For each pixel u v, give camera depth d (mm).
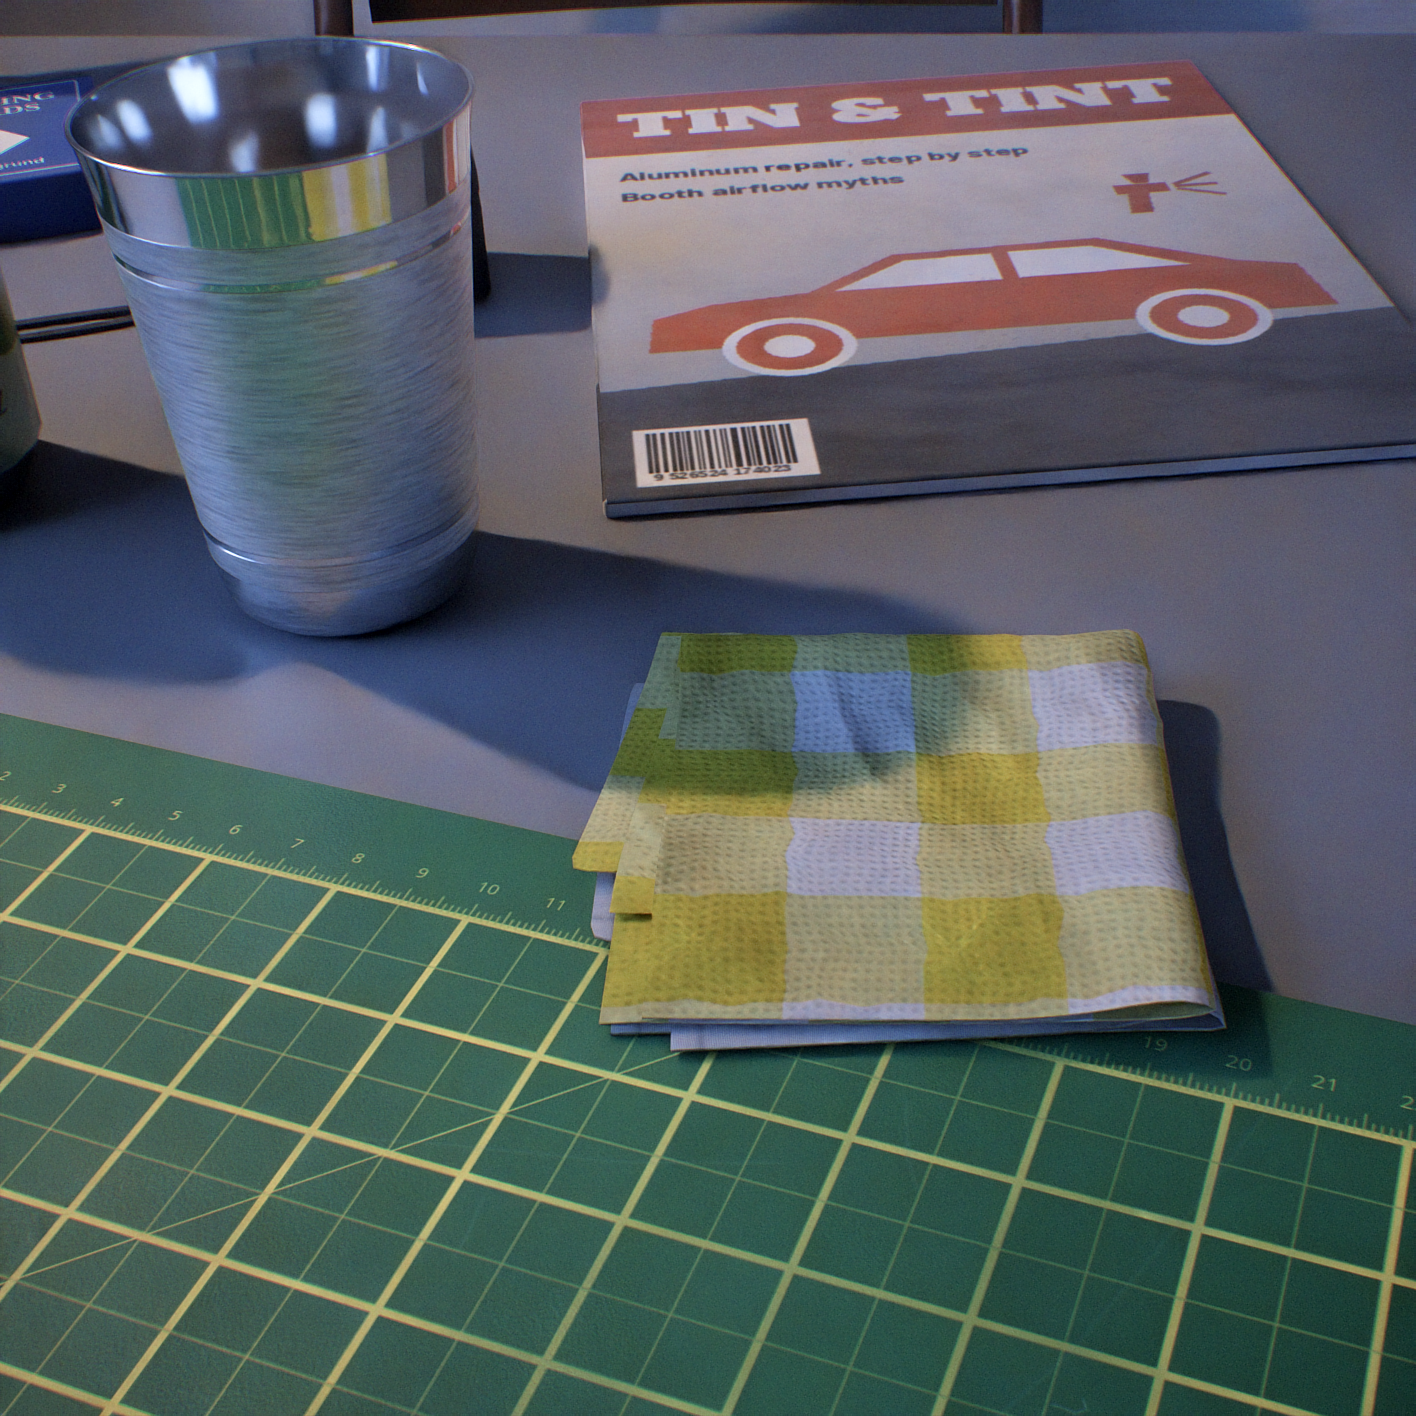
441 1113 307
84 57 754
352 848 360
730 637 392
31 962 339
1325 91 665
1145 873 328
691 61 719
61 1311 280
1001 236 566
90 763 384
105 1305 280
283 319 369
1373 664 398
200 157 413
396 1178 297
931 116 648
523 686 405
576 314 548
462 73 390
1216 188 588
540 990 328
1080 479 460
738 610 424
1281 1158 292
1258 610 415
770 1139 300
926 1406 261
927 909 327
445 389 397
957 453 465
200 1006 328
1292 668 398
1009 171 606
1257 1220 283
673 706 384
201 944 341
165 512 469
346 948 338
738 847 342
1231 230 563
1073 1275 277
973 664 382
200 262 363
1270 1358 265
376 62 409
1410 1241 279
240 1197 295
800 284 546
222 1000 329
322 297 368
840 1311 274
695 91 692
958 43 722
